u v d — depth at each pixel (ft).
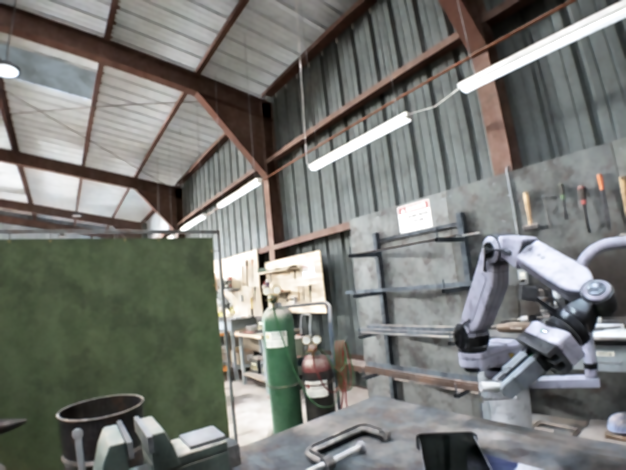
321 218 15.295
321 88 15.137
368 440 2.981
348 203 13.912
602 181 6.559
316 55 15.369
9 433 6.074
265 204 17.875
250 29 14.348
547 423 6.892
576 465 2.103
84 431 5.431
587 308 1.706
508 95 8.824
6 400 6.149
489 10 9.068
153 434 2.069
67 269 7.193
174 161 27.399
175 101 19.470
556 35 5.520
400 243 10.985
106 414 6.793
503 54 8.869
